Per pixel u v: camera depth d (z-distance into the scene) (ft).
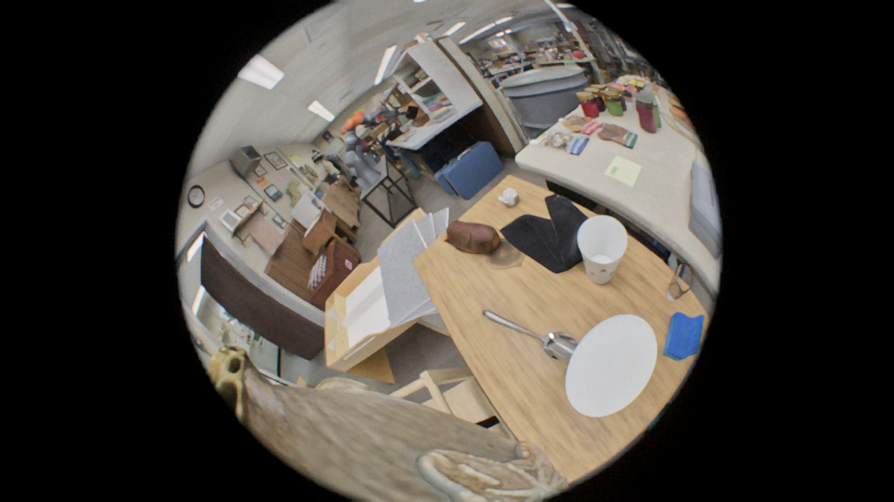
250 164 4.395
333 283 5.539
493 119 5.088
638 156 0.913
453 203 6.564
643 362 0.417
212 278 2.536
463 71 3.808
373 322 3.128
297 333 5.237
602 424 0.354
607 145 1.188
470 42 18.374
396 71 4.754
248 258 3.669
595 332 0.698
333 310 3.627
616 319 0.653
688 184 0.445
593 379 0.569
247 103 2.087
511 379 0.832
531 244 1.256
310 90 6.523
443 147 6.704
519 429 0.606
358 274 3.968
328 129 19.715
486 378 0.908
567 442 0.399
